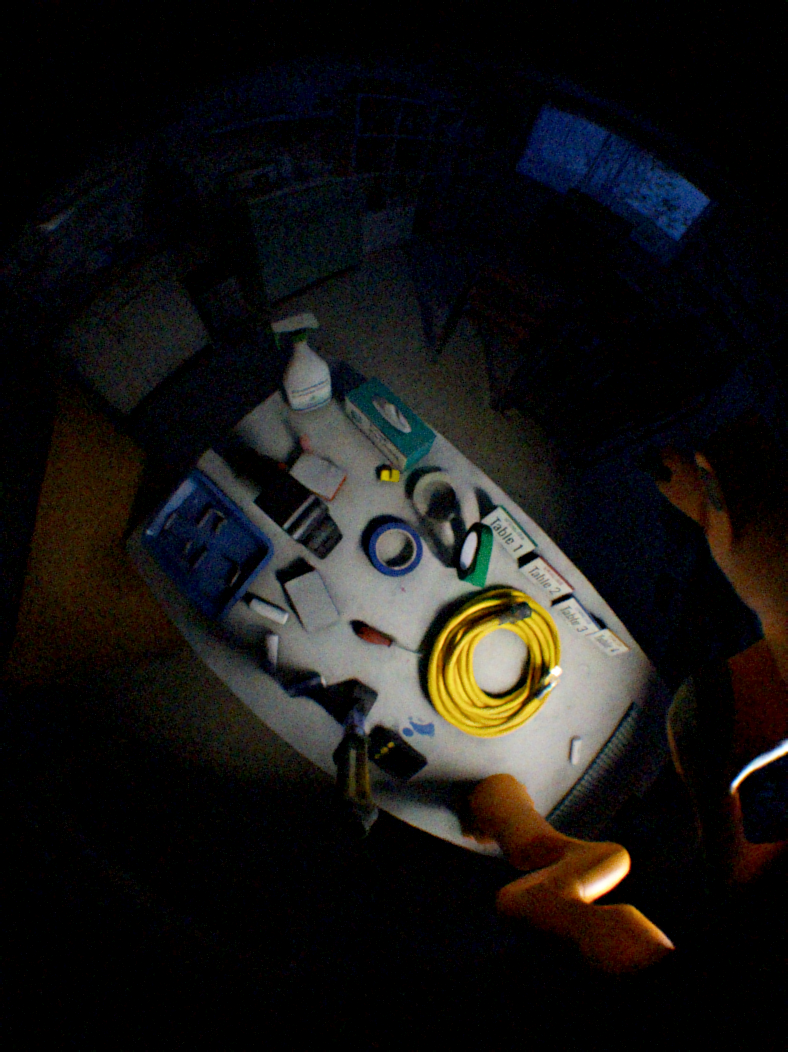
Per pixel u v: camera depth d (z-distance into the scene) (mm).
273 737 1109
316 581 543
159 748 987
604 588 1454
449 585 601
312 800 1056
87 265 385
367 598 577
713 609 1298
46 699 718
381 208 1407
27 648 260
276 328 389
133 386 1101
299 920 551
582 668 600
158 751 981
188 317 1076
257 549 564
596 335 1993
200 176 513
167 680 1084
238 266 1240
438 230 1973
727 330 991
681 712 114
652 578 1523
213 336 1484
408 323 1658
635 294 1305
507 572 622
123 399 1096
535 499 1497
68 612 371
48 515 312
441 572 604
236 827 945
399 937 775
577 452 1612
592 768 536
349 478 620
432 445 660
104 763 701
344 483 617
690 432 1942
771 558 67
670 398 780
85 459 412
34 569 279
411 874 760
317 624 527
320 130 563
